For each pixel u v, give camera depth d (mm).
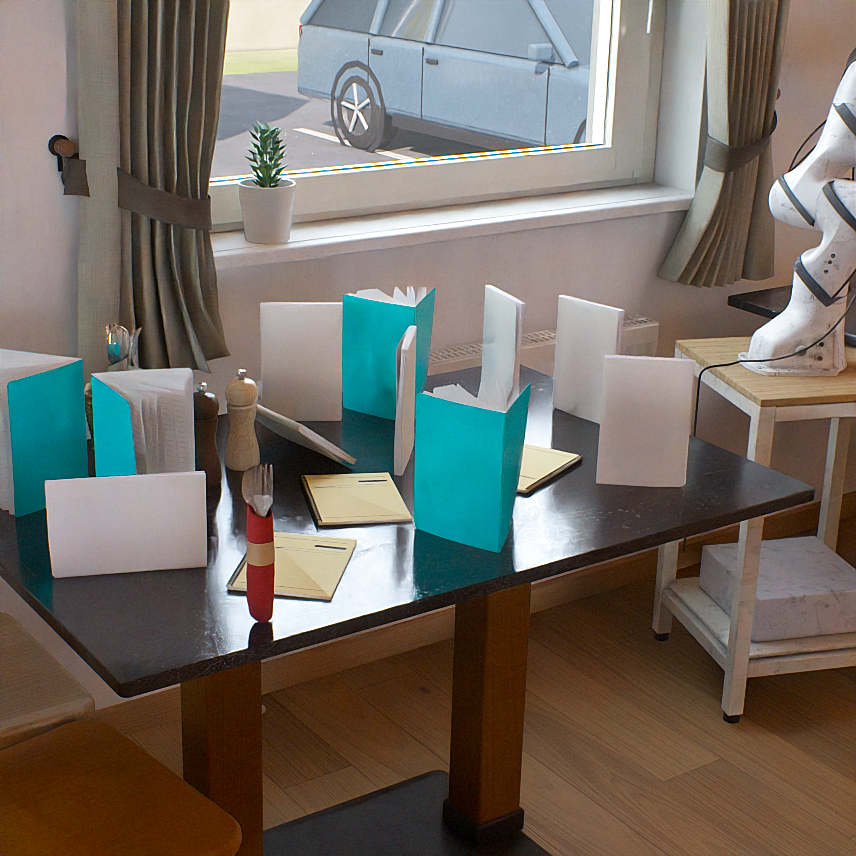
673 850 2806
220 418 2709
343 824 2830
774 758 3111
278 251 2972
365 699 3294
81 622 1963
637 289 3605
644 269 3599
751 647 3240
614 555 2240
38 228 2723
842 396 3035
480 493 2184
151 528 2088
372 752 3095
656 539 2282
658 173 3707
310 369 2677
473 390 2893
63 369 2279
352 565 2146
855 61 3102
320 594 2047
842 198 3045
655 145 3693
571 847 2807
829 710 3298
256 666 2372
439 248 3241
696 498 2412
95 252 2720
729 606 3365
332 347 2667
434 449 2209
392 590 2074
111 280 2737
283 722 3196
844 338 3336
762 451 3031
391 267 3184
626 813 2914
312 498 2349
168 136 2735
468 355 3241
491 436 2148
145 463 2177
